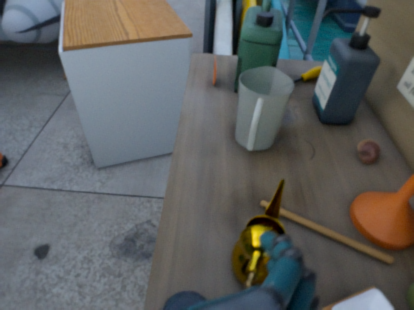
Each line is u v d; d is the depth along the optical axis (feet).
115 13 5.084
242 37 2.466
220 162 2.122
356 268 1.559
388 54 2.535
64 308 3.833
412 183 1.511
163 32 4.514
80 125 6.740
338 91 2.272
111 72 4.511
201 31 11.358
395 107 2.395
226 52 5.610
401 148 2.284
